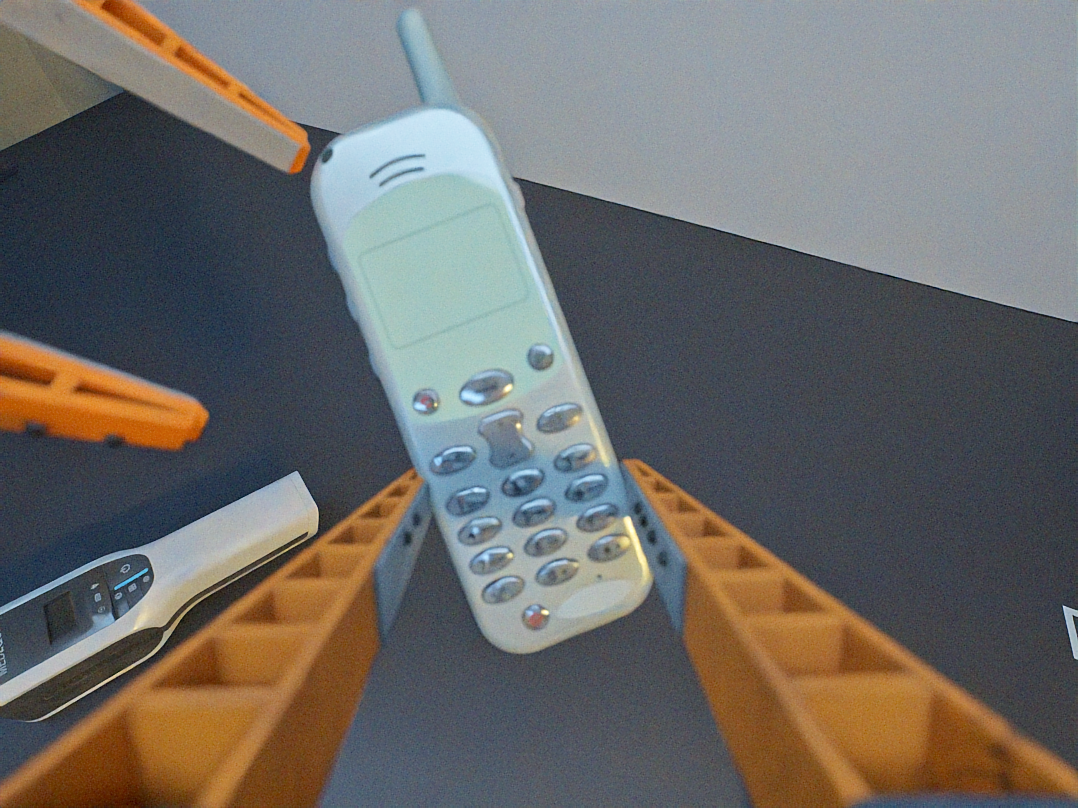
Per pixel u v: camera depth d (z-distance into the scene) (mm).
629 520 138
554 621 138
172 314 607
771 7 560
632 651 416
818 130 623
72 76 1666
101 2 108
